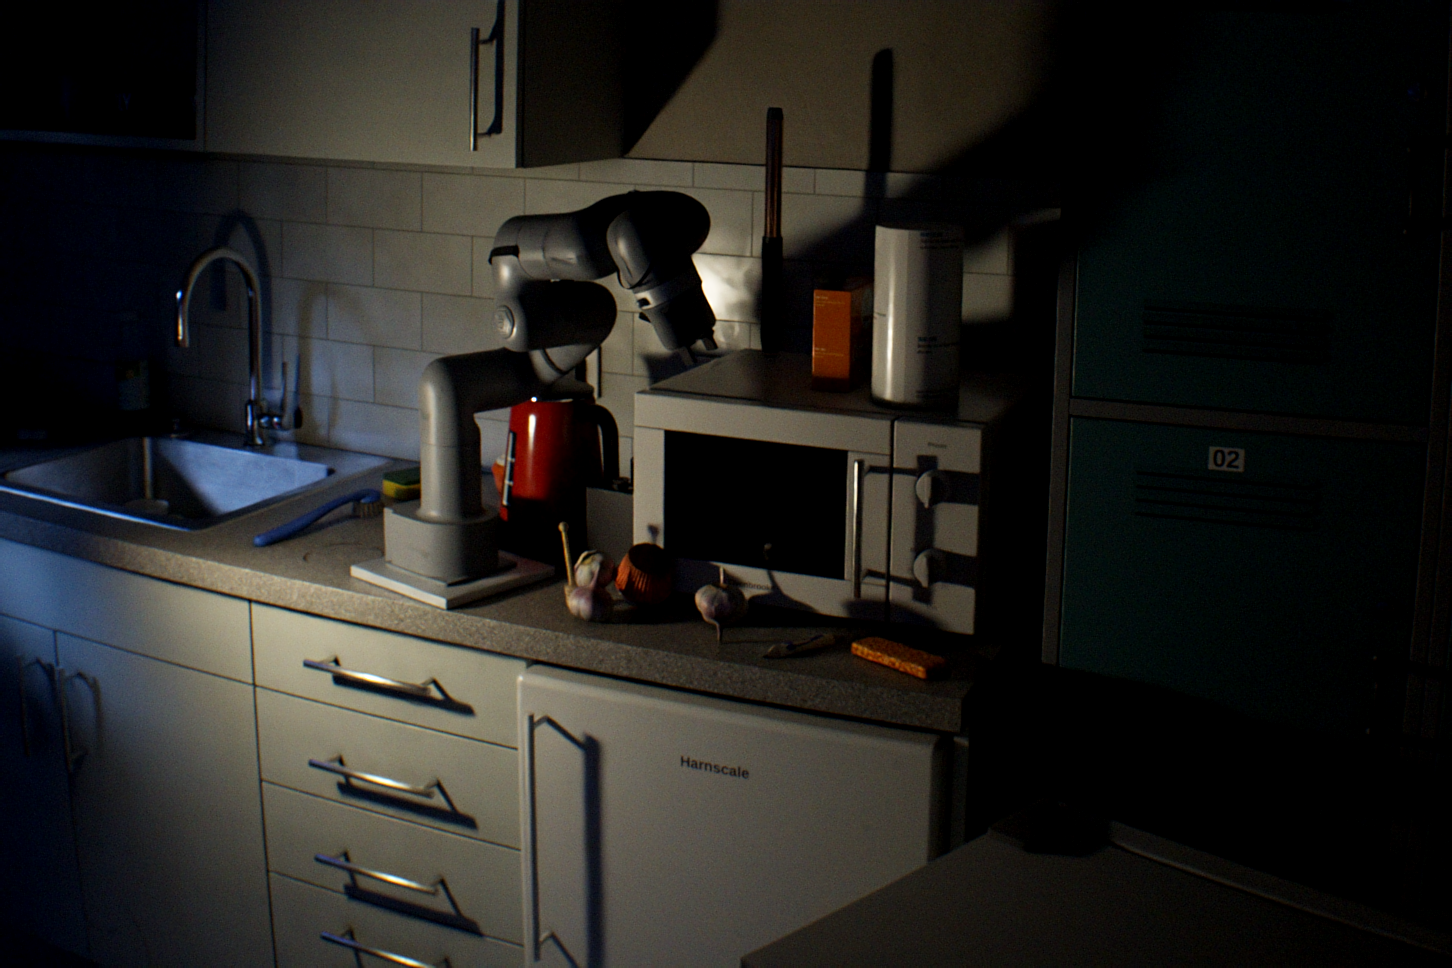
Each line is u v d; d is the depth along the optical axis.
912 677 1.851
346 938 2.159
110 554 2.216
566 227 1.916
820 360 2.129
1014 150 2.378
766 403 2.053
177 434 2.820
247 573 2.126
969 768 1.837
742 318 2.530
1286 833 1.834
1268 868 1.842
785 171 2.495
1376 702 1.750
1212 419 1.848
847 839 1.842
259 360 2.776
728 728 1.887
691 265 1.866
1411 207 1.721
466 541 2.097
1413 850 1.783
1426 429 1.765
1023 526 2.159
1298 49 1.797
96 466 2.708
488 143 2.296
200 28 2.470
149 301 2.948
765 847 1.879
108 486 2.732
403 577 2.095
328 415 2.812
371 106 2.362
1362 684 1.799
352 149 2.377
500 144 2.289
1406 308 1.768
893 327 2.032
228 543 2.235
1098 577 1.901
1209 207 1.839
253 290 2.762
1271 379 1.823
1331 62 1.786
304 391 2.828
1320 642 1.814
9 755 2.383
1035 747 2.172
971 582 1.951
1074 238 1.894
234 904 2.230
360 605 2.062
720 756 1.893
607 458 2.269
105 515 2.323
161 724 2.255
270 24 2.421
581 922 1.973
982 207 2.392
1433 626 1.769
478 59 2.251
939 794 1.810
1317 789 1.820
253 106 2.439
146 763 2.272
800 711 1.924
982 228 2.393
